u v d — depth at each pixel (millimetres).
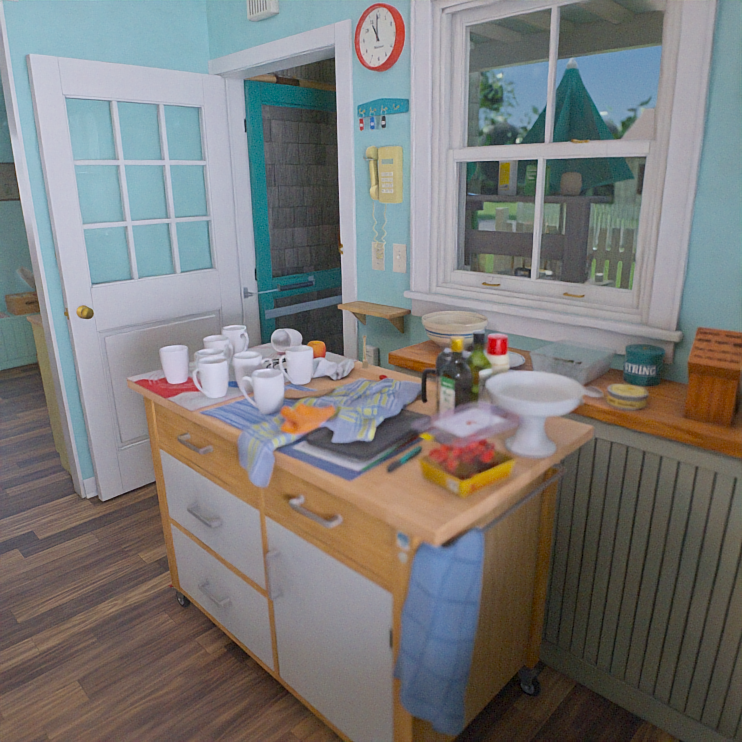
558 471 1546
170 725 1664
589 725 1646
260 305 3380
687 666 1531
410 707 1187
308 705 1592
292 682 1626
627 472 1533
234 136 3066
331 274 3736
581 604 1728
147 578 2313
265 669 1730
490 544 1389
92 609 2137
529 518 1518
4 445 3528
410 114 2145
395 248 2342
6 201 5101
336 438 1362
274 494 1451
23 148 2416
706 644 1481
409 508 1111
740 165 1460
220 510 1686
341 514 1271
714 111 1471
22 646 1954
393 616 1219
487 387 1310
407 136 2178
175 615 2109
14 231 5198
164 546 2522
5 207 5105
